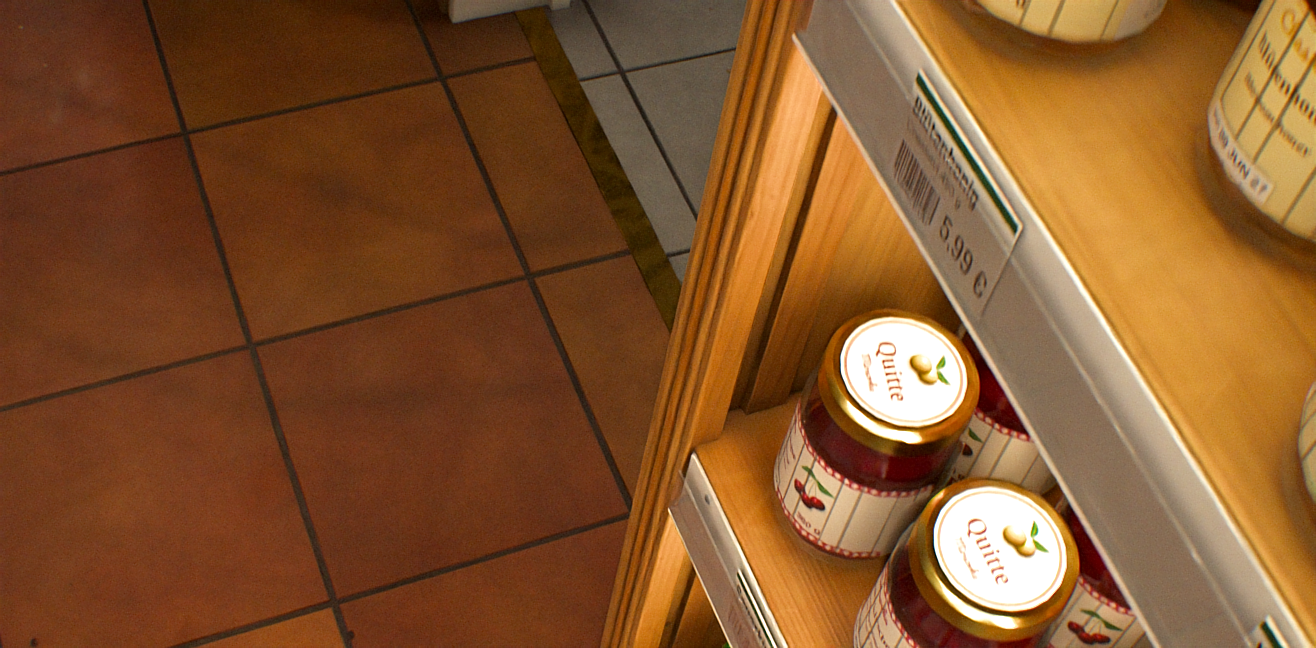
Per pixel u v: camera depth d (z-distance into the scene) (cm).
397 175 201.2
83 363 179.9
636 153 208.3
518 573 172.3
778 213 64.2
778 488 74.2
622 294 195.1
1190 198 46.3
